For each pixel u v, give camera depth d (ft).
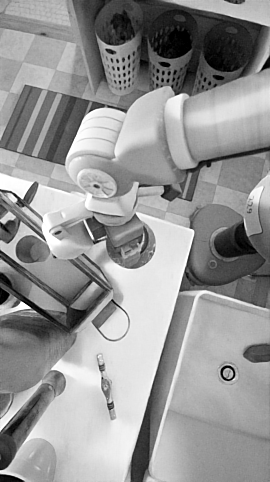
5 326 1.135
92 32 4.587
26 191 1.881
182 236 1.782
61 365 1.651
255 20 3.085
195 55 5.277
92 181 0.686
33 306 1.253
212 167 5.269
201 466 2.042
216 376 2.833
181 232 1.788
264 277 4.546
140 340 1.665
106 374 1.592
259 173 5.213
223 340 2.901
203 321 2.948
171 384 1.910
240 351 2.873
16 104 5.677
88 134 0.645
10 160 5.446
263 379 2.810
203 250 4.108
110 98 5.645
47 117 5.587
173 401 2.800
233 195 5.144
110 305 1.521
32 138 5.504
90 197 0.833
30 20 6.110
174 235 1.785
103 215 0.947
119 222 0.989
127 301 1.713
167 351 2.602
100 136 0.634
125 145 0.569
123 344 1.663
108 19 4.714
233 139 0.503
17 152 5.462
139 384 1.615
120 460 1.537
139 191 0.994
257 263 4.041
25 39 6.025
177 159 0.576
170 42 4.607
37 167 5.395
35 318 1.371
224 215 4.202
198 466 2.033
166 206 5.146
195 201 5.137
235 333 2.911
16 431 1.043
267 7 2.884
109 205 0.840
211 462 2.124
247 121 0.467
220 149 0.536
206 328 2.932
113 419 1.531
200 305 2.982
